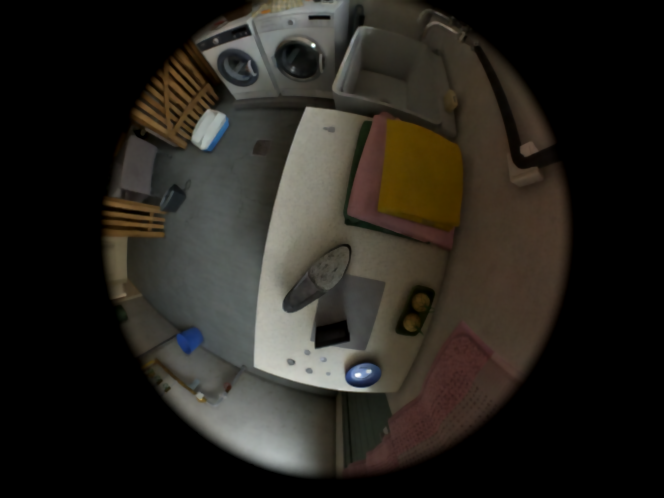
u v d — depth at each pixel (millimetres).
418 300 388
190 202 1312
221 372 1063
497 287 226
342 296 432
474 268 315
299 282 410
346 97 444
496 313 207
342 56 933
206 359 1114
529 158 139
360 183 373
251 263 1291
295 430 735
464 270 352
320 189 444
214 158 1329
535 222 153
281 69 868
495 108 232
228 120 1347
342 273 394
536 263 141
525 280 159
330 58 780
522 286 162
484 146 304
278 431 678
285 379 1244
